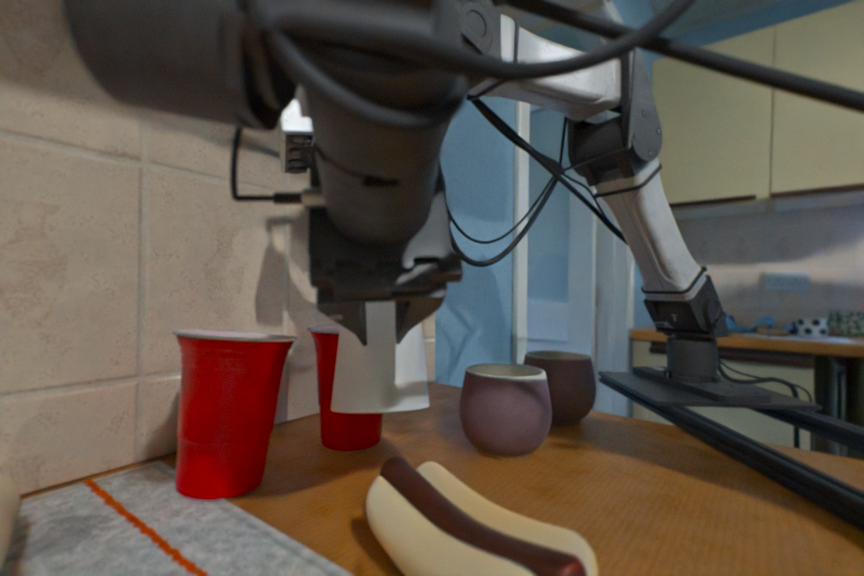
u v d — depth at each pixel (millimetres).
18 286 344
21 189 345
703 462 427
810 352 1523
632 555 275
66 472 368
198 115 163
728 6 2100
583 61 169
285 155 362
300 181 543
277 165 518
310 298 555
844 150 1709
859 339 1629
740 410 1654
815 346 1513
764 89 1856
